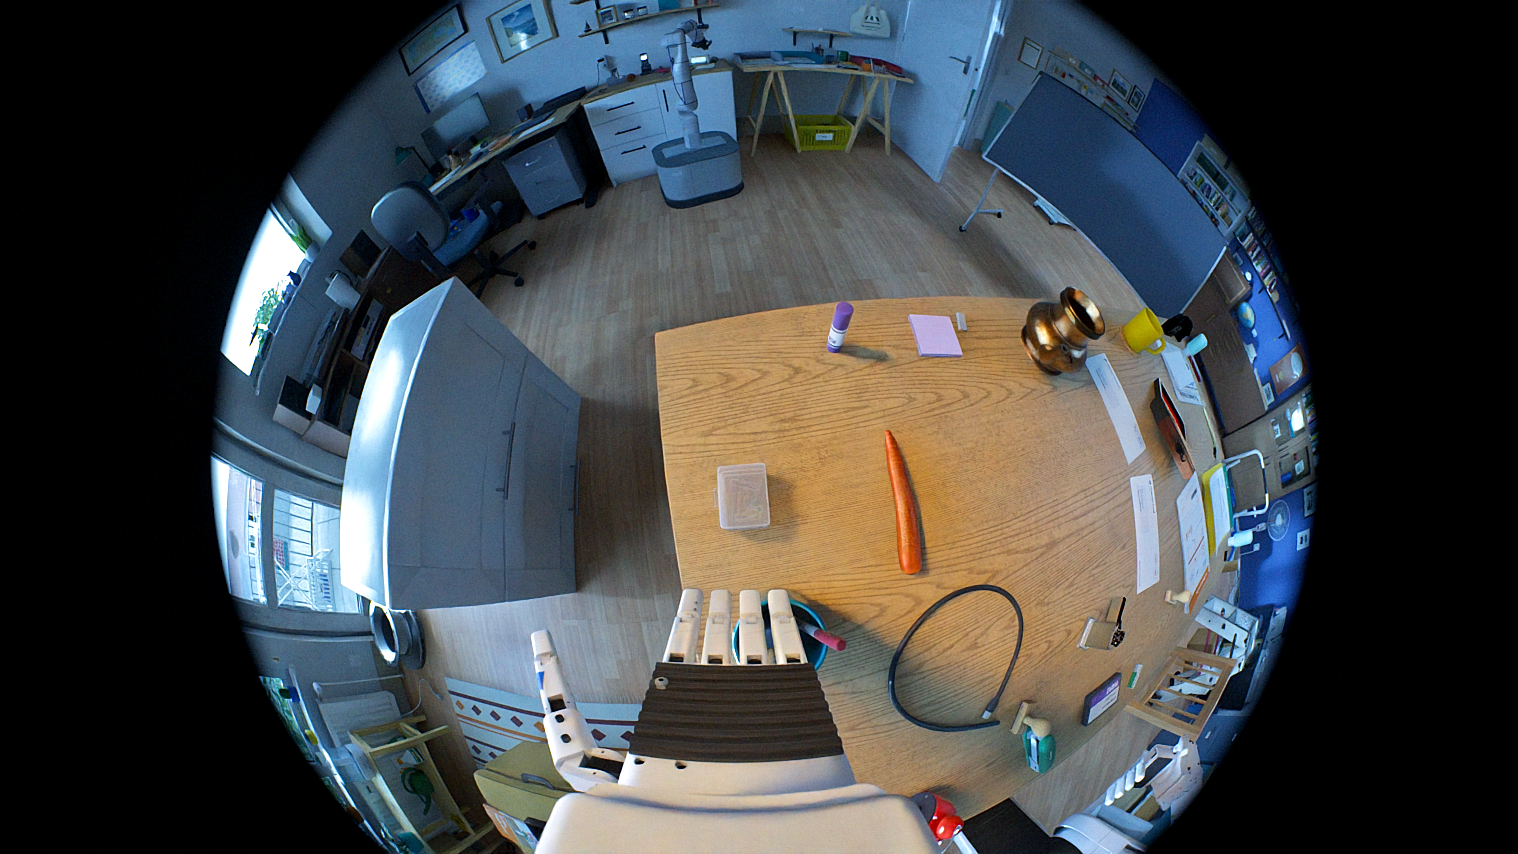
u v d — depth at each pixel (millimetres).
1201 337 368
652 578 1058
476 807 604
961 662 323
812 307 463
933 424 410
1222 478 333
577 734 85
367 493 370
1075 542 355
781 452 403
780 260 1433
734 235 1496
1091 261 1575
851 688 322
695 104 1082
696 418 417
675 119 1344
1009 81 1066
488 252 1638
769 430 411
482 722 830
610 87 1077
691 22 664
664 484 1148
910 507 359
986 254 1484
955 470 392
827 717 100
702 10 757
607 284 1428
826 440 406
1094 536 355
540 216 1642
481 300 1482
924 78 1135
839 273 1406
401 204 560
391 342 482
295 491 471
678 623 183
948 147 1392
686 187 1449
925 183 1697
